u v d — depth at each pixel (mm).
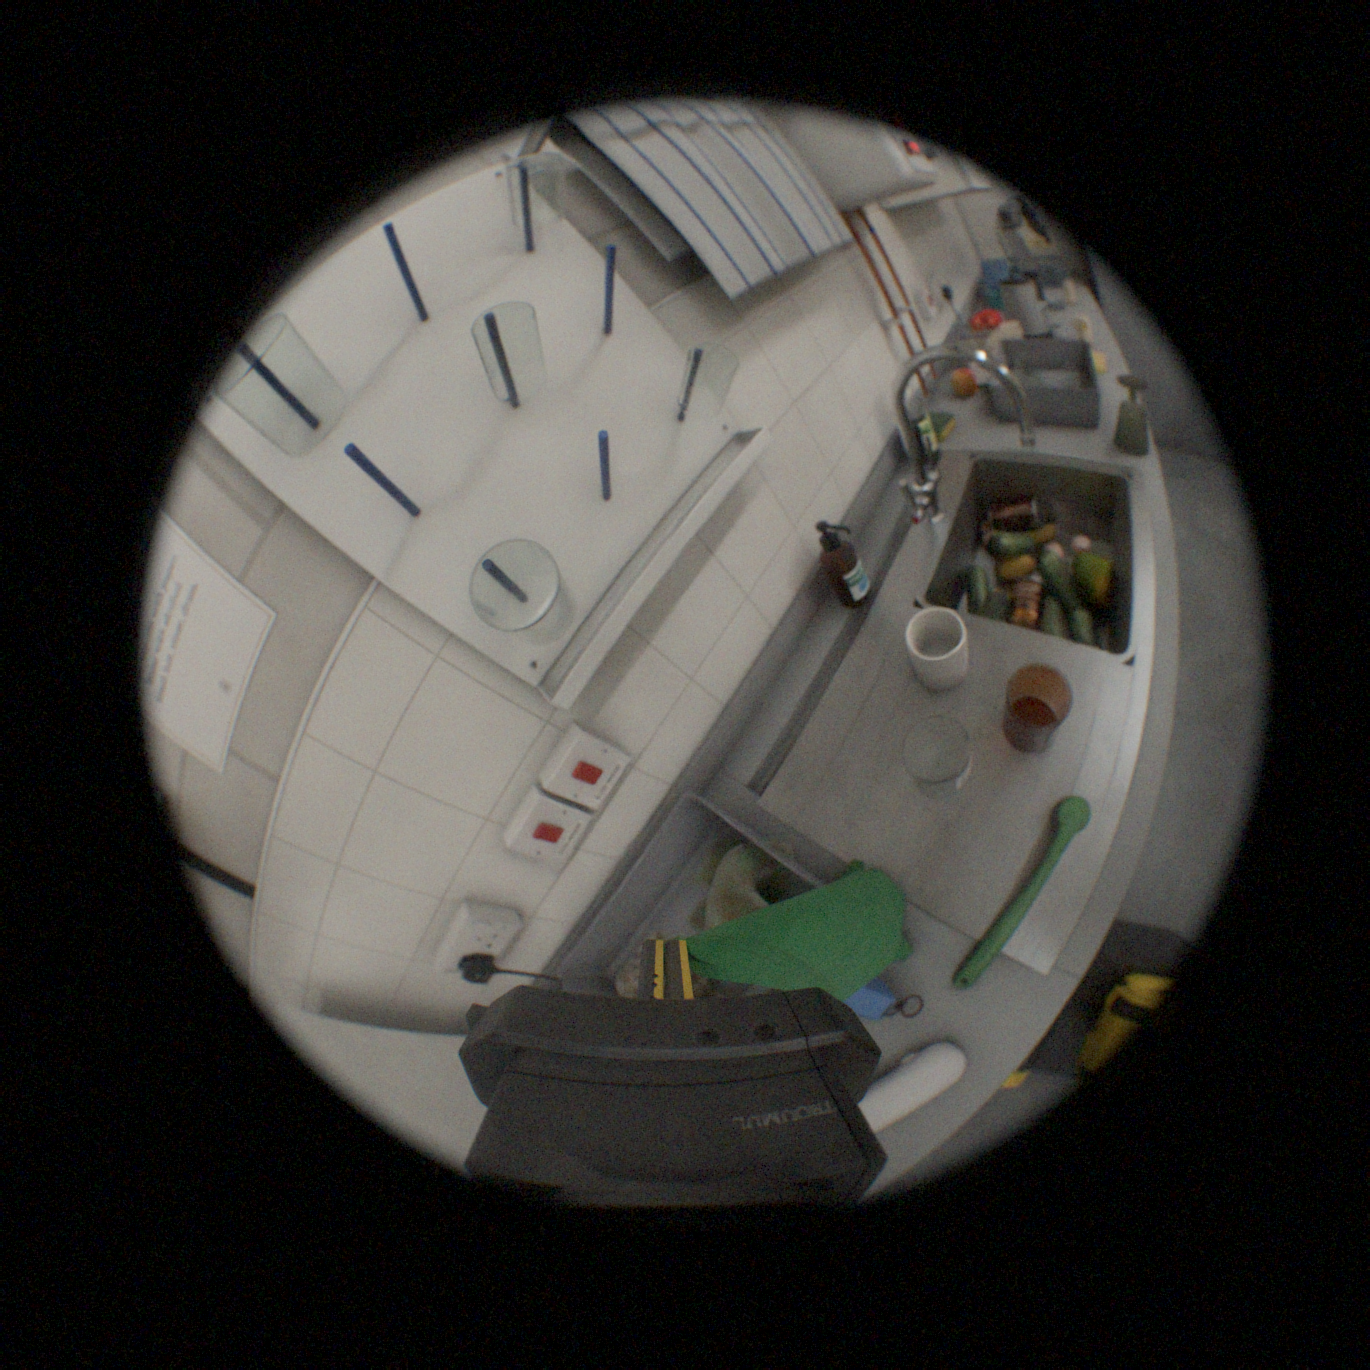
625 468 391
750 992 323
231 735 189
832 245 371
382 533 258
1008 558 642
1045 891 270
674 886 546
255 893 198
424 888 362
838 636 636
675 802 585
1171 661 264
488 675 373
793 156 259
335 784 277
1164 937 340
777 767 740
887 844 414
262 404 135
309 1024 169
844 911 251
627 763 481
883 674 542
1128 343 679
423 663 325
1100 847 250
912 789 433
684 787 588
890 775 459
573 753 427
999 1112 381
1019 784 351
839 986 253
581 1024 69
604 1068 56
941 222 739
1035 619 522
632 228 288
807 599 655
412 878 350
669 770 576
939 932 322
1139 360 695
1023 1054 174
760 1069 58
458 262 194
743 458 428
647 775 551
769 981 180
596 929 479
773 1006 81
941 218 736
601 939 490
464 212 163
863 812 456
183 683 142
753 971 170
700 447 441
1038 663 400
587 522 384
